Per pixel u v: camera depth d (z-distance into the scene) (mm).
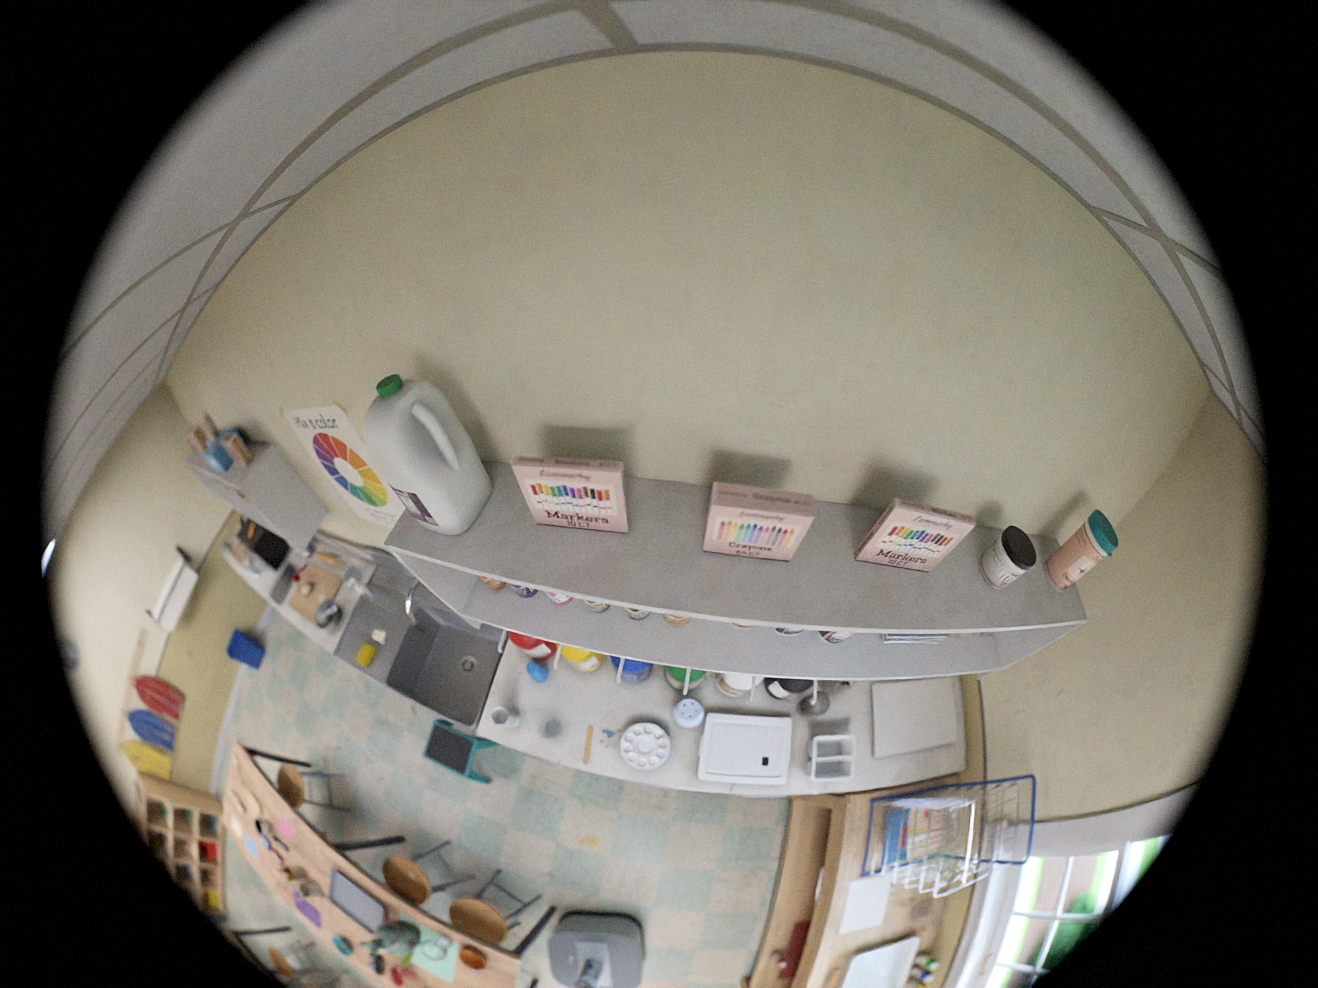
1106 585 416
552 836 1305
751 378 462
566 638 785
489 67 128
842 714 1044
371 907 404
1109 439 284
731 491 467
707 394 498
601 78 176
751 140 222
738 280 359
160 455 716
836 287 334
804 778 902
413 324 456
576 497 515
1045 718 507
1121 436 260
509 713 991
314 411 665
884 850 625
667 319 418
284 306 402
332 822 983
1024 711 620
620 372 494
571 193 297
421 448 463
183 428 931
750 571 525
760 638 779
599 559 543
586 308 420
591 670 1189
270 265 313
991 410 379
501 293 411
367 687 1763
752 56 135
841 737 918
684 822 1391
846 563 527
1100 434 292
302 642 1876
